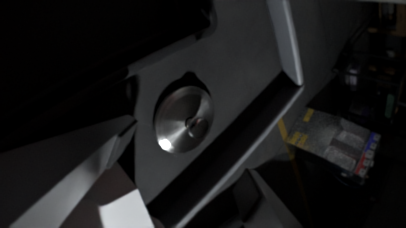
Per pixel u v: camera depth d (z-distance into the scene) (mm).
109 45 152
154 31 171
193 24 175
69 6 126
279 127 2051
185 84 209
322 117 2111
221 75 236
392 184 5926
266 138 1950
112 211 106
